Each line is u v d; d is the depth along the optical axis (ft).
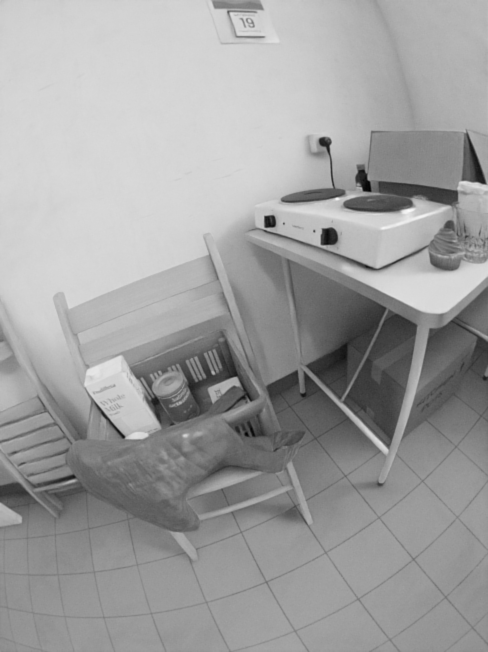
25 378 2.362
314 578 1.662
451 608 0.758
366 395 3.027
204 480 1.513
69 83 1.392
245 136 2.235
